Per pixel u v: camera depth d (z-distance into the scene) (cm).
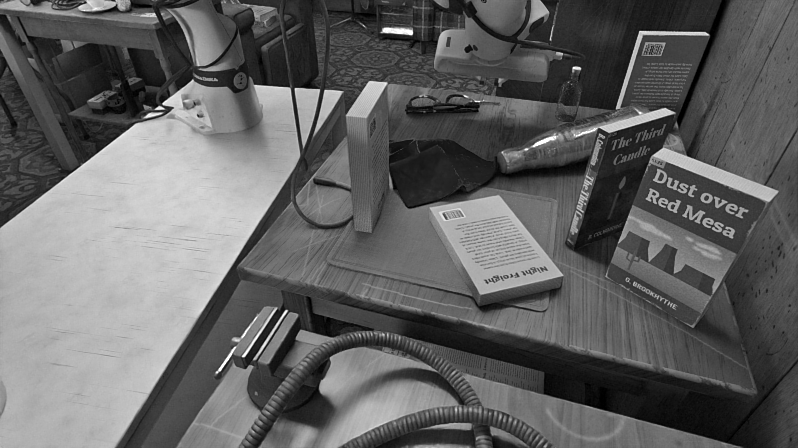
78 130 253.7
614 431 43.4
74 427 55.4
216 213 87.2
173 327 66.7
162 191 92.9
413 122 93.7
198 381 105.9
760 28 71.2
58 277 74.6
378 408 45.3
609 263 62.0
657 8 89.6
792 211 53.5
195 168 99.4
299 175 103.2
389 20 355.8
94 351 63.7
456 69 85.9
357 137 57.8
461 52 80.4
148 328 66.6
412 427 42.0
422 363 49.2
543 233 66.5
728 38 83.4
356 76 308.8
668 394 56.2
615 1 91.0
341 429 43.7
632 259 56.0
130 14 166.2
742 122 71.0
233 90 107.4
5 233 83.3
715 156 78.8
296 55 254.9
